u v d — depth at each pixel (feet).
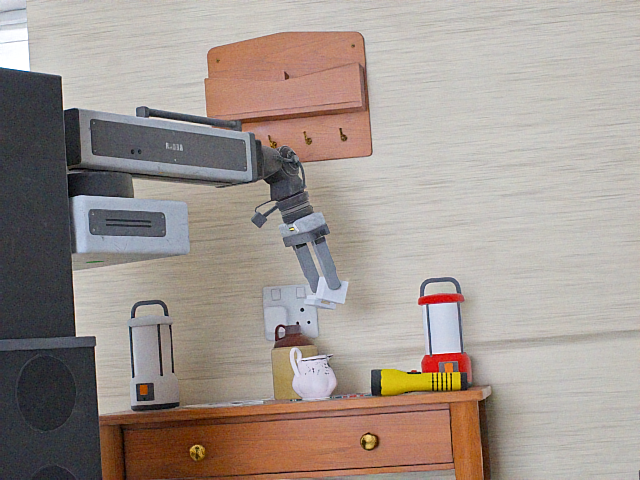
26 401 6.559
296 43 10.282
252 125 10.295
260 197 10.287
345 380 10.083
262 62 10.316
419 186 10.090
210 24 10.447
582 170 9.898
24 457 6.515
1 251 6.648
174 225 7.512
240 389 10.211
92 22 10.609
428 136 10.105
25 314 6.717
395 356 10.033
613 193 9.850
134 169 7.760
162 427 10.082
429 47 10.150
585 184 9.888
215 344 10.267
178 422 9.219
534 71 10.006
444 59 10.124
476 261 9.982
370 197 10.146
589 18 9.965
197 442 9.181
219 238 10.318
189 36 10.469
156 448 9.226
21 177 6.789
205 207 10.353
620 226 9.825
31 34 10.688
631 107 9.870
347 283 9.134
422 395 8.876
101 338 10.420
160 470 9.210
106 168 7.645
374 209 10.135
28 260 6.767
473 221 10.006
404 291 10.055
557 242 9.893
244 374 10.214
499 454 9.858
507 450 9.850
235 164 8.472
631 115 9.866
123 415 9.204
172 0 10.512
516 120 10.004
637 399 9.721
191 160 8.135
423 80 10.140
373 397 8.939
